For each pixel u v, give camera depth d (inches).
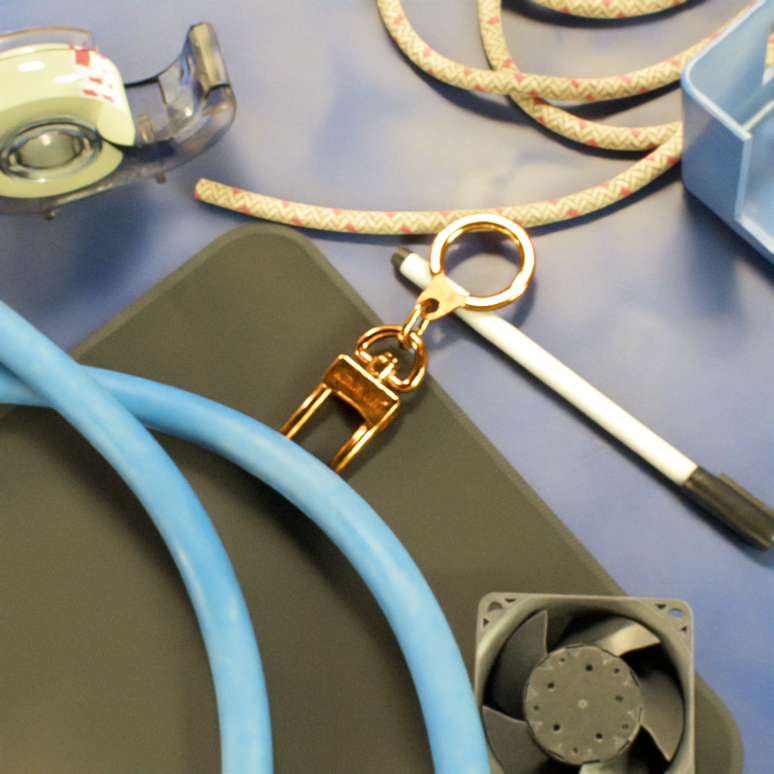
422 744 18.23
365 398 19.39
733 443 19.17
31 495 19.83
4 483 19.93
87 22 22.32
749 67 19.28
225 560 18.61
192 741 18.54
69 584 19.37
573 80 20.62
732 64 18.85
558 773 17.51
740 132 17.76
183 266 20.70
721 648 18.34
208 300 20.49
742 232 19.79
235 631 18.28
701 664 18.30
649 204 20.39
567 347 19.83
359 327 20.12
